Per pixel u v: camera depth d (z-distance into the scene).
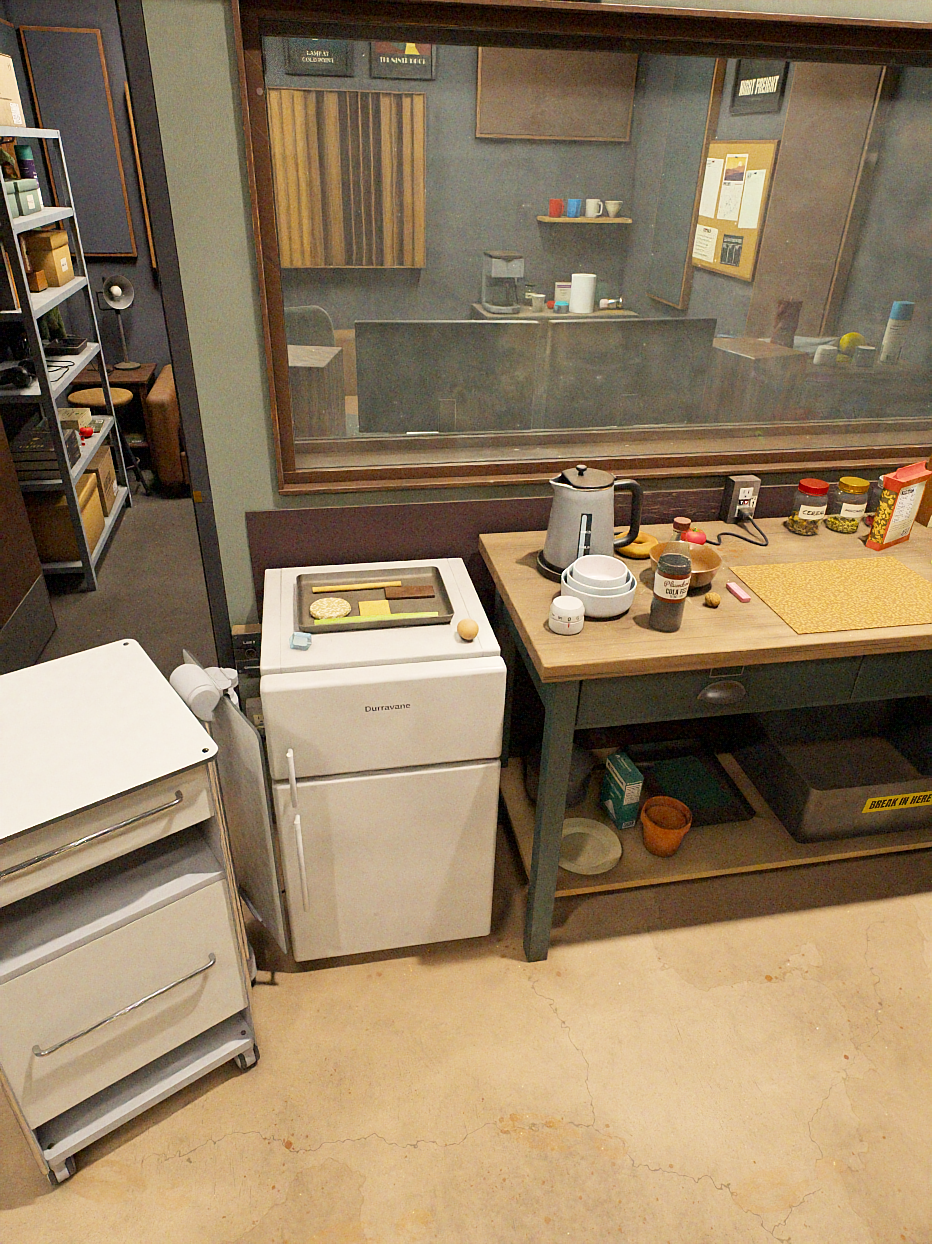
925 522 2.085
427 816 1.755
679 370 2.458
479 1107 1.679
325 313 4.075
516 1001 1.891
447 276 5.020
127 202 4.479
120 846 1.273
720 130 3.913
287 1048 1.780
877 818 2.034
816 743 2.388
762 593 1.742
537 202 4.901
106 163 4.367
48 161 4.321
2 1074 1.313
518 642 1.874
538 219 4.906
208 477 1.818
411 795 1.716
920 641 1.620
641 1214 1.516
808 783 1.942
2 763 1.255
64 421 3.846
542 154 4.775
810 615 1.662
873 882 2.227
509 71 4.488
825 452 2.101
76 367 3.531
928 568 1.874
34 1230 1.472
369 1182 1.553
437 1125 1.646
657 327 2.375
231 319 1.661
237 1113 1.658
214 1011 1.571
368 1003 1.878
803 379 2.614
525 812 2.120
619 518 2.056
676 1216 1.514
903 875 2.251
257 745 1.391
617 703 1.611
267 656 1.600
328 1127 1.638
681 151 4.199
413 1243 1.468
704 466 2.057
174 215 1.550
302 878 1.720
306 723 1.572
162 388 4.330
